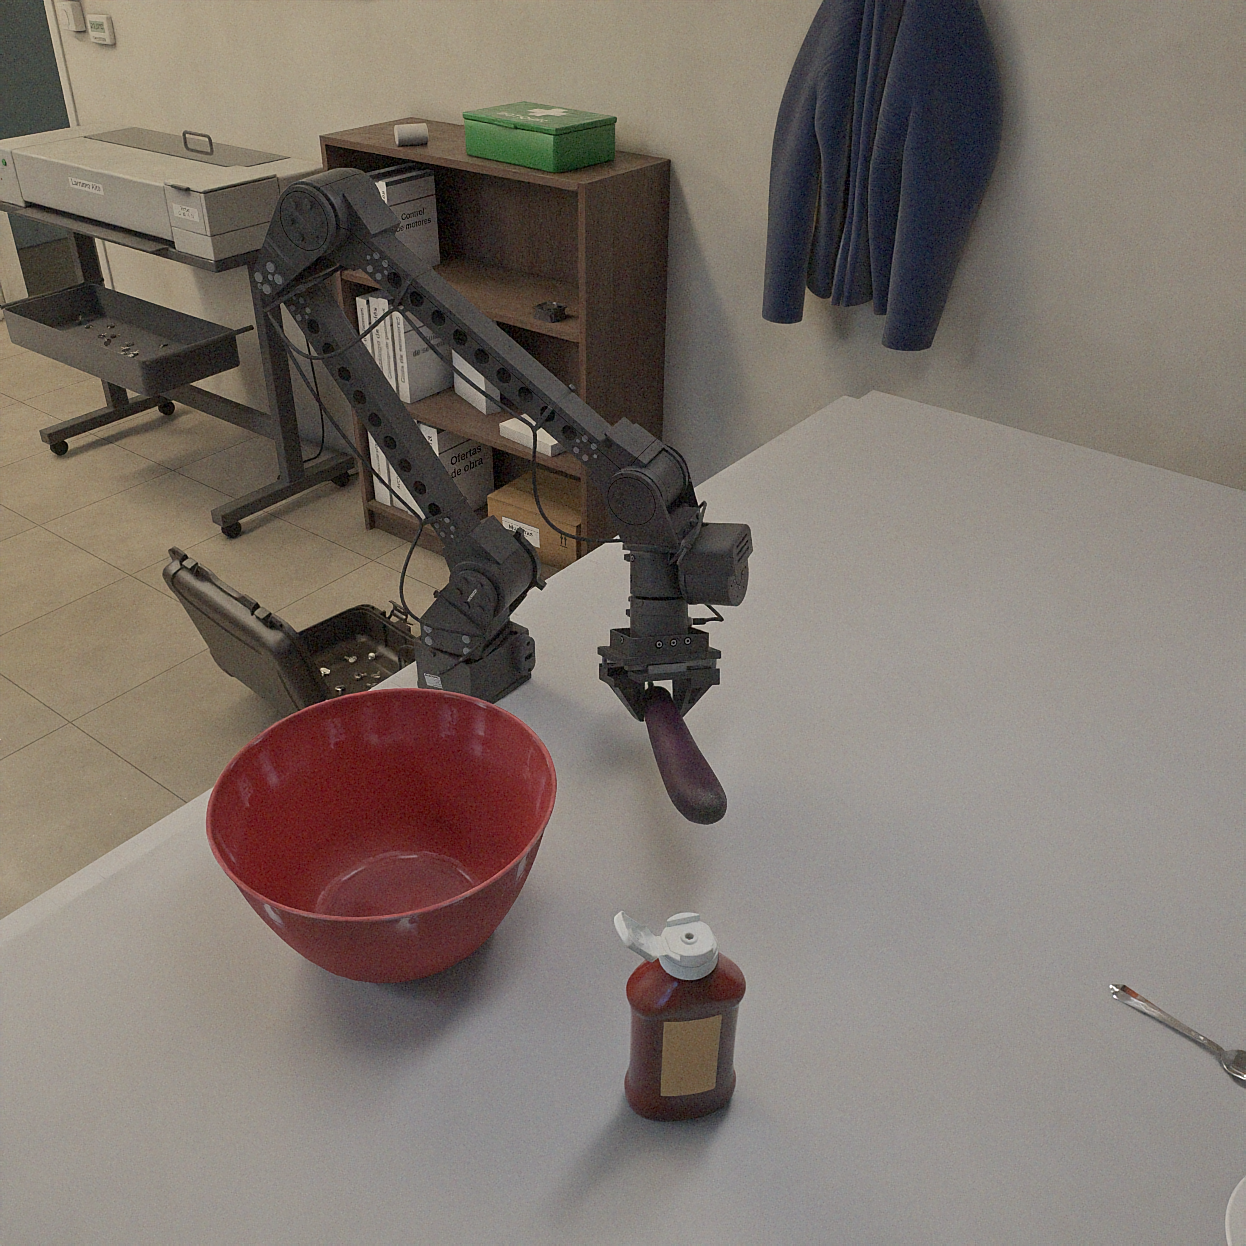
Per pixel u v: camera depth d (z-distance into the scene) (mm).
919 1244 801
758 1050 934
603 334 2563
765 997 978
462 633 1226
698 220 2565
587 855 1116
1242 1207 806
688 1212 820
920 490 1766
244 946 1018
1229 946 1026
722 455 2810
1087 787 1203
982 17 1990
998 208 2161
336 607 2971
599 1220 815
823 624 1455
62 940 1020
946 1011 967
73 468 3629
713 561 1087
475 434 2874
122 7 3441
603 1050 933
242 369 3872
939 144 2040
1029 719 1298
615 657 1131
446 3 2719
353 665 2753
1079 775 1219
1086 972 1002
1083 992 984
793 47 2263
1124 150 1987
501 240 2916
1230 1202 807
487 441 2858
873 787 1201
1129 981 993
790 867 1105
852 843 1133
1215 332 2025
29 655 2781
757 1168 849
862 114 2086
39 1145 855
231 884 1079
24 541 3242
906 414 2007
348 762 1089
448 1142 864
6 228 4701
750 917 1053
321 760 1074
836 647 1413
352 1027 949
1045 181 2089
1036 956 1016
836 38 2057
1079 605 1498
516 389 1097
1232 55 1829
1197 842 1136
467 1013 962
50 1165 842
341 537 3274
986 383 2326
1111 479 1806
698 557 1092
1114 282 2092
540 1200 827
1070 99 2003
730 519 1682
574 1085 906
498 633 1294
